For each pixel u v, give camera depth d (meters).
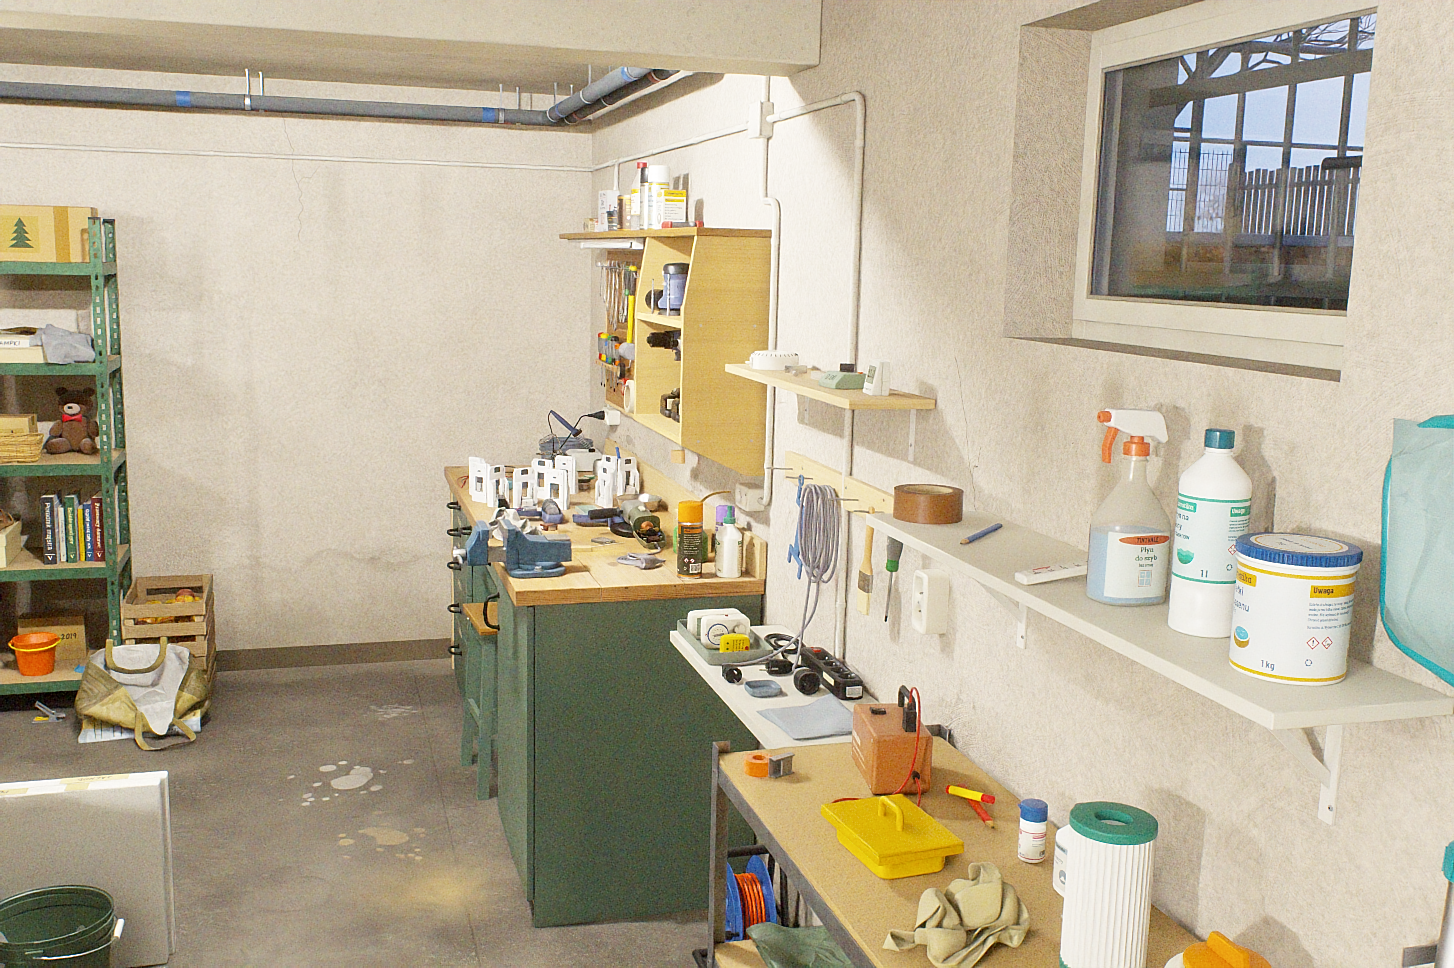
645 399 3.912
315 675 5.554
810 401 3.191
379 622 5.720
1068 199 2.278
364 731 4.926
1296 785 1.616
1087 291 2.237
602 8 2.916
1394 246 1.449
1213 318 1.920
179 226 5.248
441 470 5.688
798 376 2.946
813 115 3.126
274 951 3.378
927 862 1.941
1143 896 1.638
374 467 5.608
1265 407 1.653
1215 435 1.567
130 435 5.323
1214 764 1.765
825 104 3.001
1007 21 2.243
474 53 3.024
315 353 5.468
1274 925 1.660
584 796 3.504
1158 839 1.889
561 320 5.725
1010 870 1.969
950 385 2.479
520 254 5.631
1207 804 1.781
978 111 2.349
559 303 5.711
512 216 5.597
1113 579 1.712
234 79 5.216
